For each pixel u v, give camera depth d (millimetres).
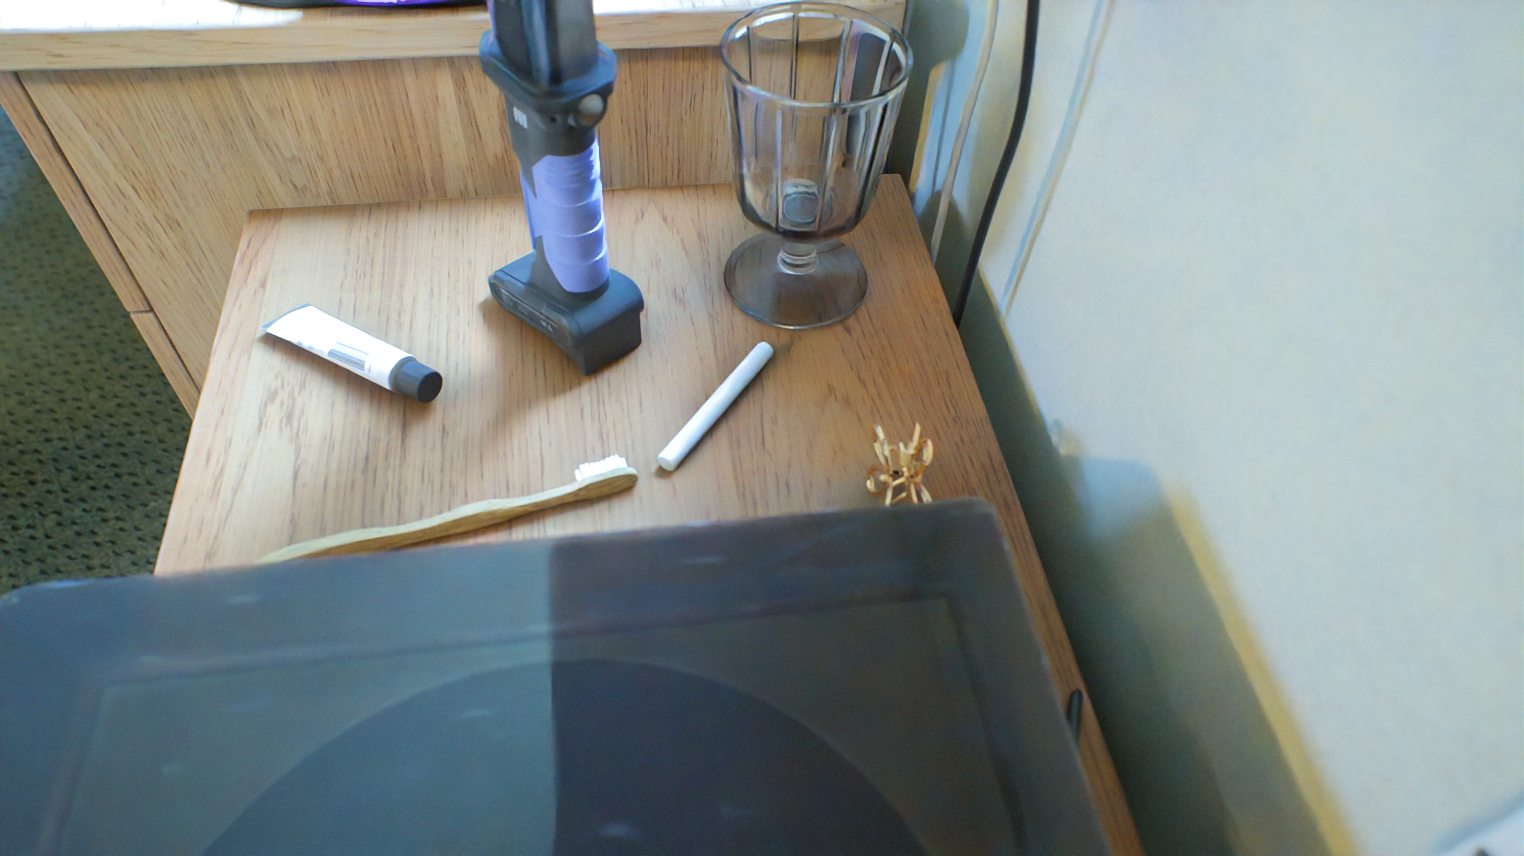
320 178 714
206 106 661
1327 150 351
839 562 523
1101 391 537
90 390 1360
